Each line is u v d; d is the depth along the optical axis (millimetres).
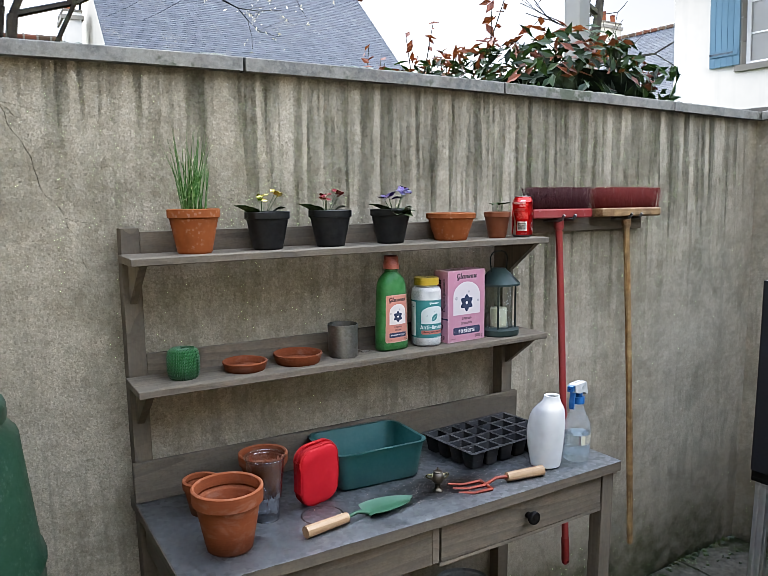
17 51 1451
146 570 1688
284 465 1689
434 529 1570
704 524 3042
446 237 1922
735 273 2949
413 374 2121
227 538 1381
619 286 2565
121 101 1603
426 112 2043
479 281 2003
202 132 1709
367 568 1512
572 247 2415
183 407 1760
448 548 1624
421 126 2039
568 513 1829
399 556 1554
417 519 1560
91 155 1582
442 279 1954
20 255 1527
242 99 1752
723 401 3008
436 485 1708
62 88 1534
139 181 1644
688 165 2703
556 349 2428
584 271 2459
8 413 1547
